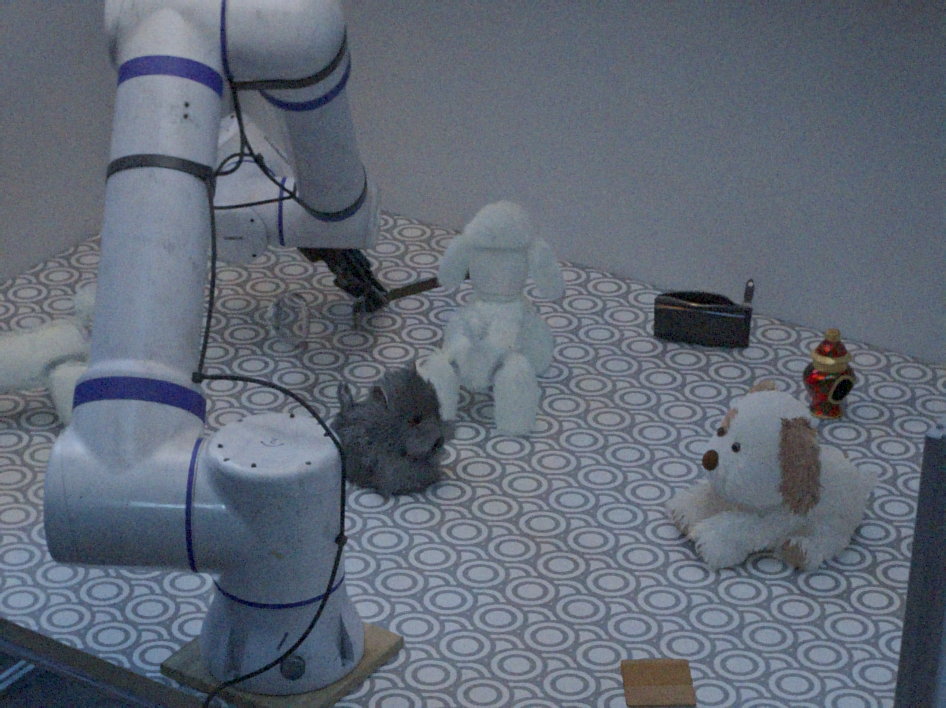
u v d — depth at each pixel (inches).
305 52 115.67
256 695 113.11
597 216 152.18
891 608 120.93
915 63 135.23
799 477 120.81
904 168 138.62
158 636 118.48
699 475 132.02
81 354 134.65
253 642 112.38
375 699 114.09
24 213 151.79
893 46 135.51
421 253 155.99
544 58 148.97
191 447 110.58
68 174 154.22
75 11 150.06
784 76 140.24
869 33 135.96
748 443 121.49
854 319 145.11
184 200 113.60
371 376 141.59
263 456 109.08
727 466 121.83
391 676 115.70
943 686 90.03
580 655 117.28
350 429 130.06
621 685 115.16
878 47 136.05
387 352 144.19
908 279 141.79
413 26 153.39
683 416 137.67
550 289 138.79
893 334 144.07
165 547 110.14
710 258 148.88
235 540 109.63
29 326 146.96
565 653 117.42
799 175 142.70
